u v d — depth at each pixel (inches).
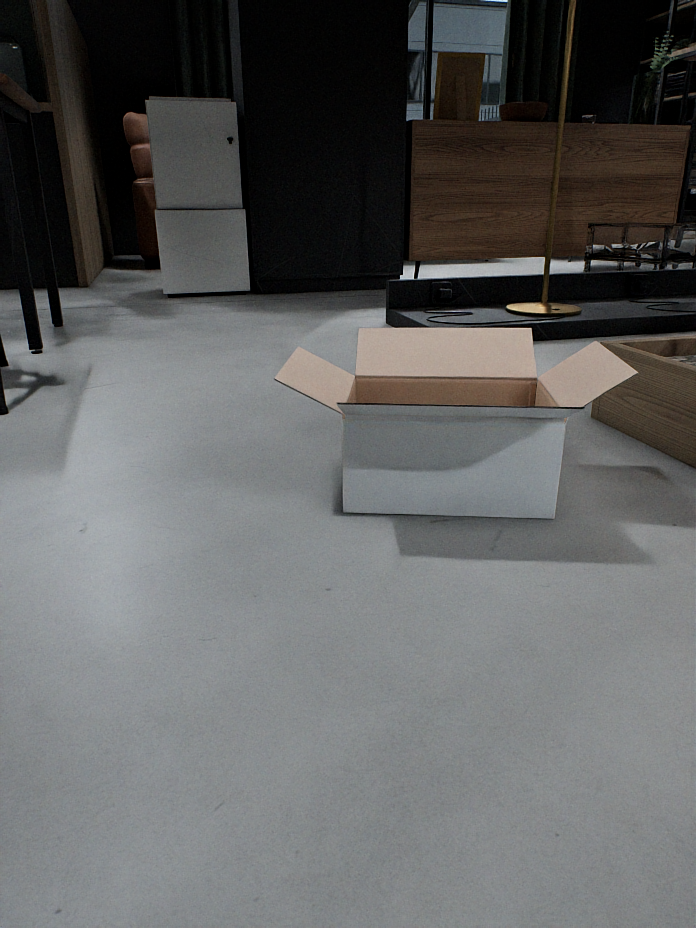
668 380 46.20
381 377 44.56
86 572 32.63
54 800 20.14
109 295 132.47
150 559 33.78
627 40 257.00
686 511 38.51
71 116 148.05
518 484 37.10
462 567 32.80
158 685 24.92
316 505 39.66
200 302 122.01
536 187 138.56
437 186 133.22
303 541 35.45
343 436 36.94
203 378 68.78
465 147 131.98
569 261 195.83
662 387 46.84
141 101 222.60
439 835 18.93
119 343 86.50
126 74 218.87
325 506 39.52
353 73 122.15
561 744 22.06
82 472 44.85
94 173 190.46
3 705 23.99
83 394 63.33
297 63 119.23
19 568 33.04
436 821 19.36
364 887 17.51
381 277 137.44
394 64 123.40
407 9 120.70
